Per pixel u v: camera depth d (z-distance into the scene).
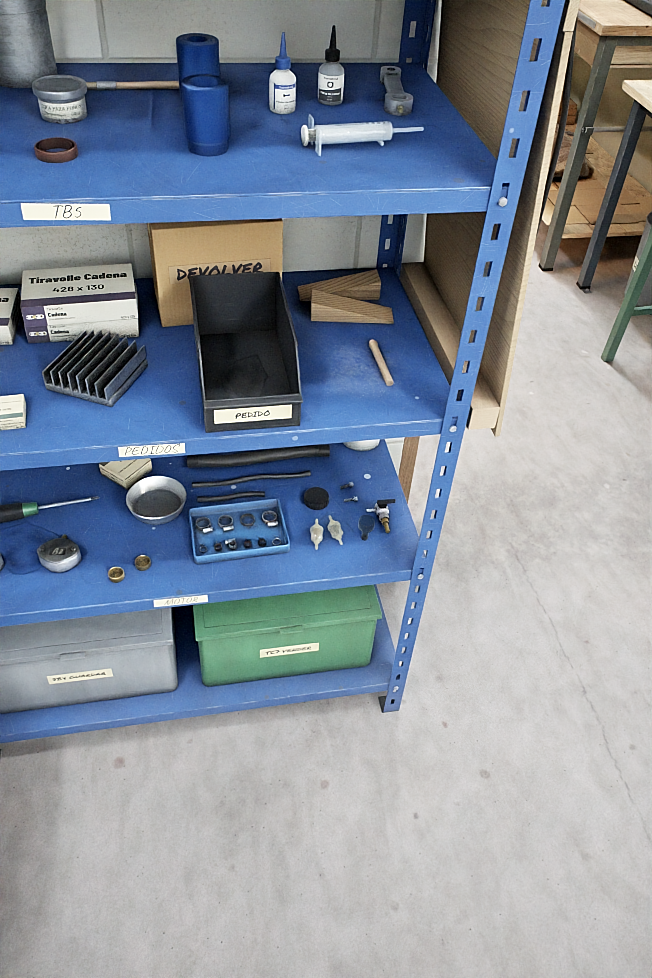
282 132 0.993
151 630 1.505
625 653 1.903
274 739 1.697
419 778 1.652
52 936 1.408
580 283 3.105
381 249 1.438
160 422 1.119
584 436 2.473
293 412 1.110
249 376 1.200
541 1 0.778
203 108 0.888
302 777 1.640
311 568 1.395
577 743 1.728
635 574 2.082
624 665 1.878
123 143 0.943
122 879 1.481
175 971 1.379
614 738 1.742
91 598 1.324
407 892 1.492
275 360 1.232
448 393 1.203
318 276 1.427
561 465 2.370
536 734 1.738
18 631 1.487
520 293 1.031
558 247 3.130
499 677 1.836
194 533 1.434
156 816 1.567
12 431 1.089
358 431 1.145
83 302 1.200
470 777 1.660
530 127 0.867
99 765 1.635
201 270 1.232
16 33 1.008
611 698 1.813
